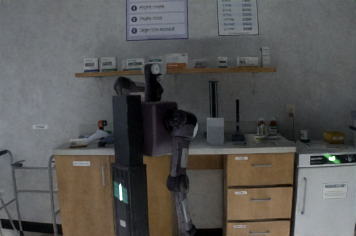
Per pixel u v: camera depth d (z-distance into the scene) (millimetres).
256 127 2949
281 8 2841
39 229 3235
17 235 3127
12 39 3051
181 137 1803
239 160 2404
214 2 2881
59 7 2985
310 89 2898
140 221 1910
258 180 2409
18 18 3025
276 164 2387
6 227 3267
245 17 2874
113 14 2957
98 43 2995
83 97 3057
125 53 2987
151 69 1949
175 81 2860
